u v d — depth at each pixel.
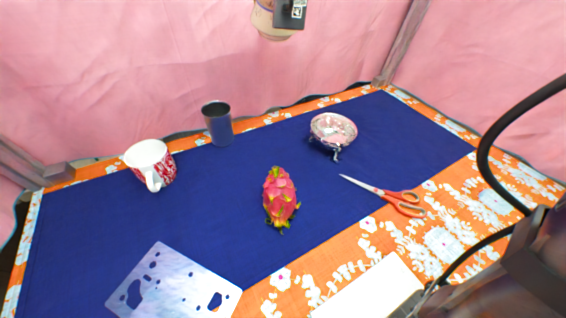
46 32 0.329
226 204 0.456
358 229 0.434
